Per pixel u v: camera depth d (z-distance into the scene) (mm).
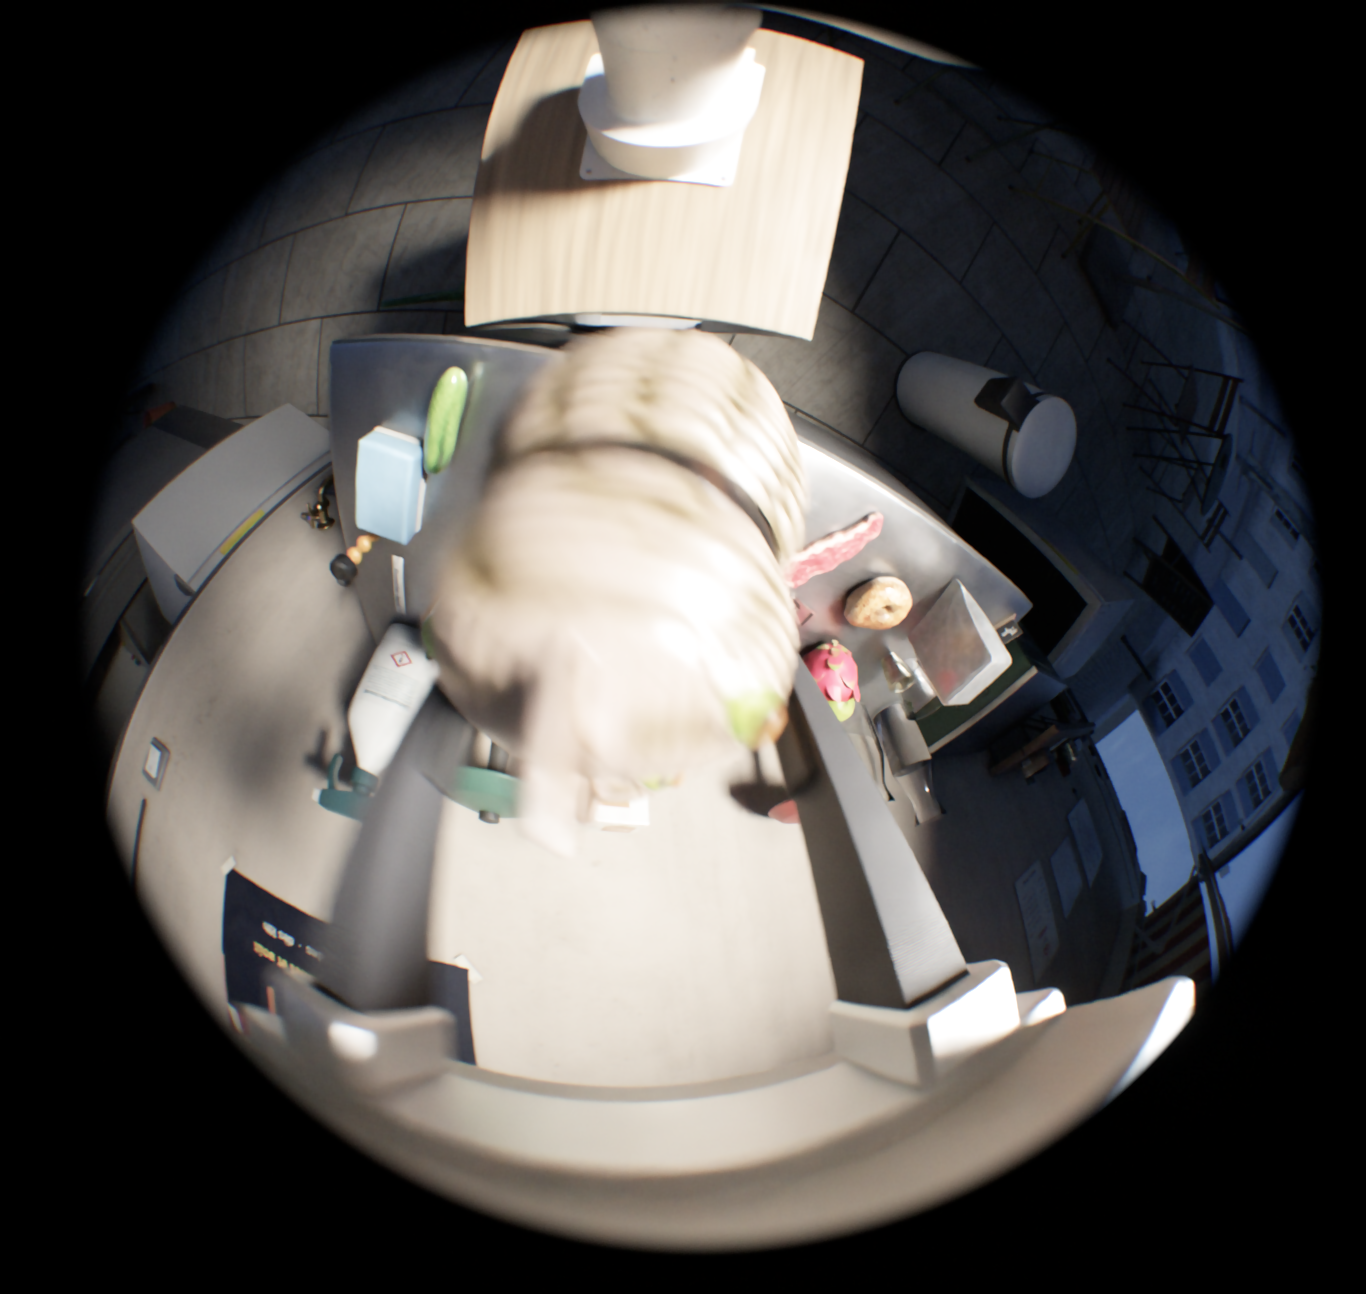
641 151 86
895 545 383
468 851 348
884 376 938
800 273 208
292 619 381
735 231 177
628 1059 216
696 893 433
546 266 182
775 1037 280
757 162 118
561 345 428
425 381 194
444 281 535
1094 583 702
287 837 197
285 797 228
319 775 285
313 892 179
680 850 475
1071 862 751
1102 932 477
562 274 191
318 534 513
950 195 343
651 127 65
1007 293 587
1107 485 1177
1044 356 739
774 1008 320
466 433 239
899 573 417
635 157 95
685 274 208
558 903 354
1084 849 846
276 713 282
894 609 423
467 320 200
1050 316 586
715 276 211
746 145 102
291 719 297
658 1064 219
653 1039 249
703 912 414
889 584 396
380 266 388
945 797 765
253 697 261
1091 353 628
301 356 457
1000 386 544
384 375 175
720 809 548
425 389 199
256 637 310
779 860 515
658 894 414
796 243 184
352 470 225
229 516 341
